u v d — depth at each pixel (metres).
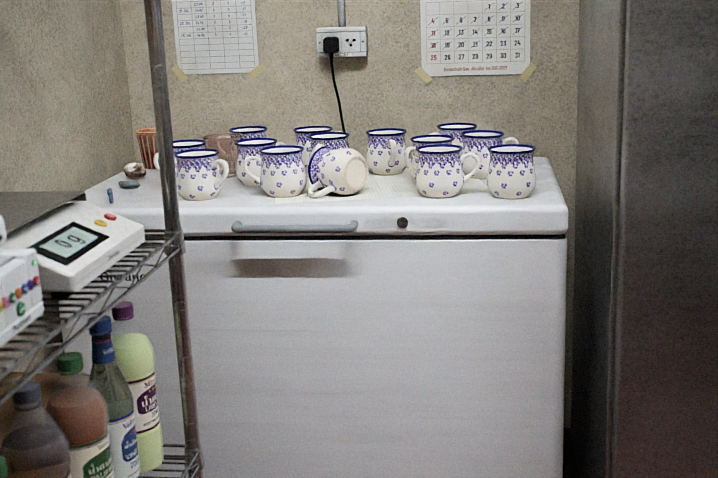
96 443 1.252
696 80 1.470
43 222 1.245
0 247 1.043
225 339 1.817
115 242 1.261
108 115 2.244
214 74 2.334
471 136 1.894
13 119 1.789
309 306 1.777
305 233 1.738
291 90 2.320
